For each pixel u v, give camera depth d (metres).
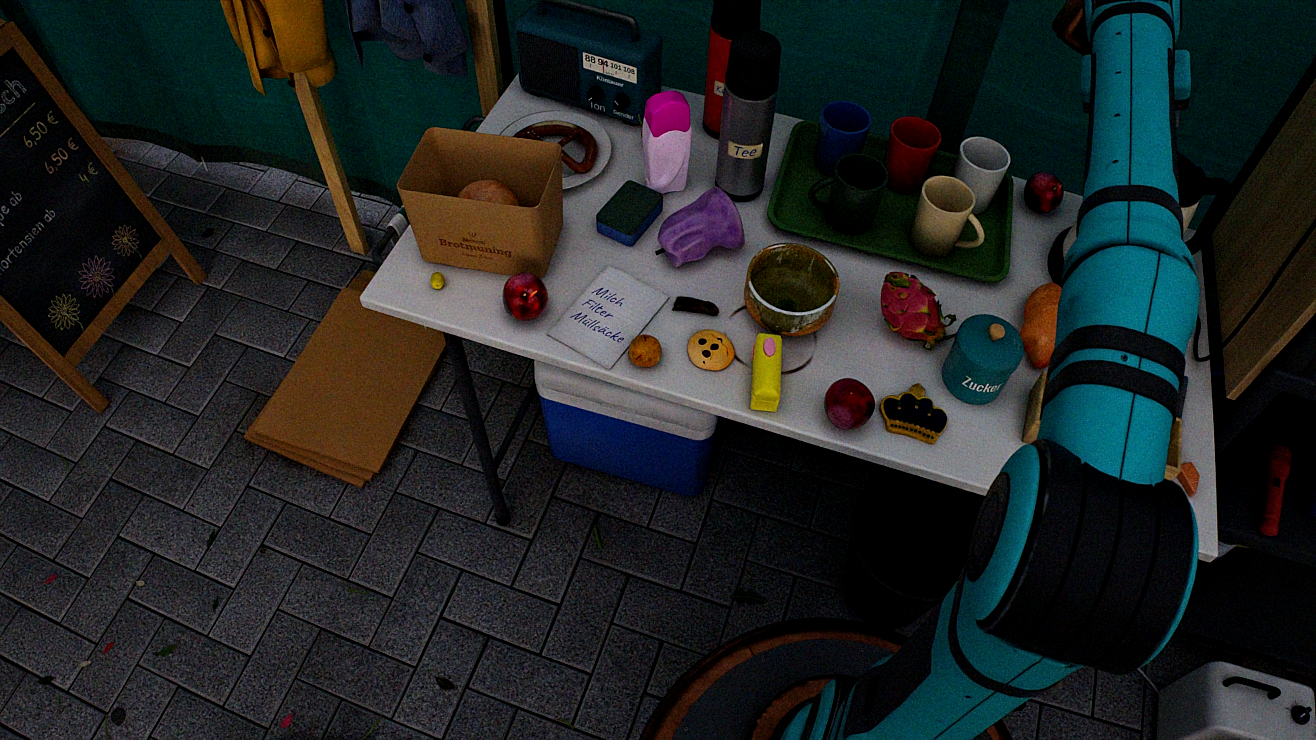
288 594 1.737
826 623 1.289
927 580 1.770
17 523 1.798
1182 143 1.415
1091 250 0.550
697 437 1.674
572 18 1.376
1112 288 0.516
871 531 1.767
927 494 1.667
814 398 1.137
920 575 1.790
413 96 1.953
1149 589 0.439
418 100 1.955
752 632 1.291
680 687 1.234
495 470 1.674
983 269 1.272
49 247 1.802
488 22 1.544
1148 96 0.617
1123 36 0.670
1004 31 1.411
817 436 1.105
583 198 1.339
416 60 1.851
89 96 2.368
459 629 1.710
